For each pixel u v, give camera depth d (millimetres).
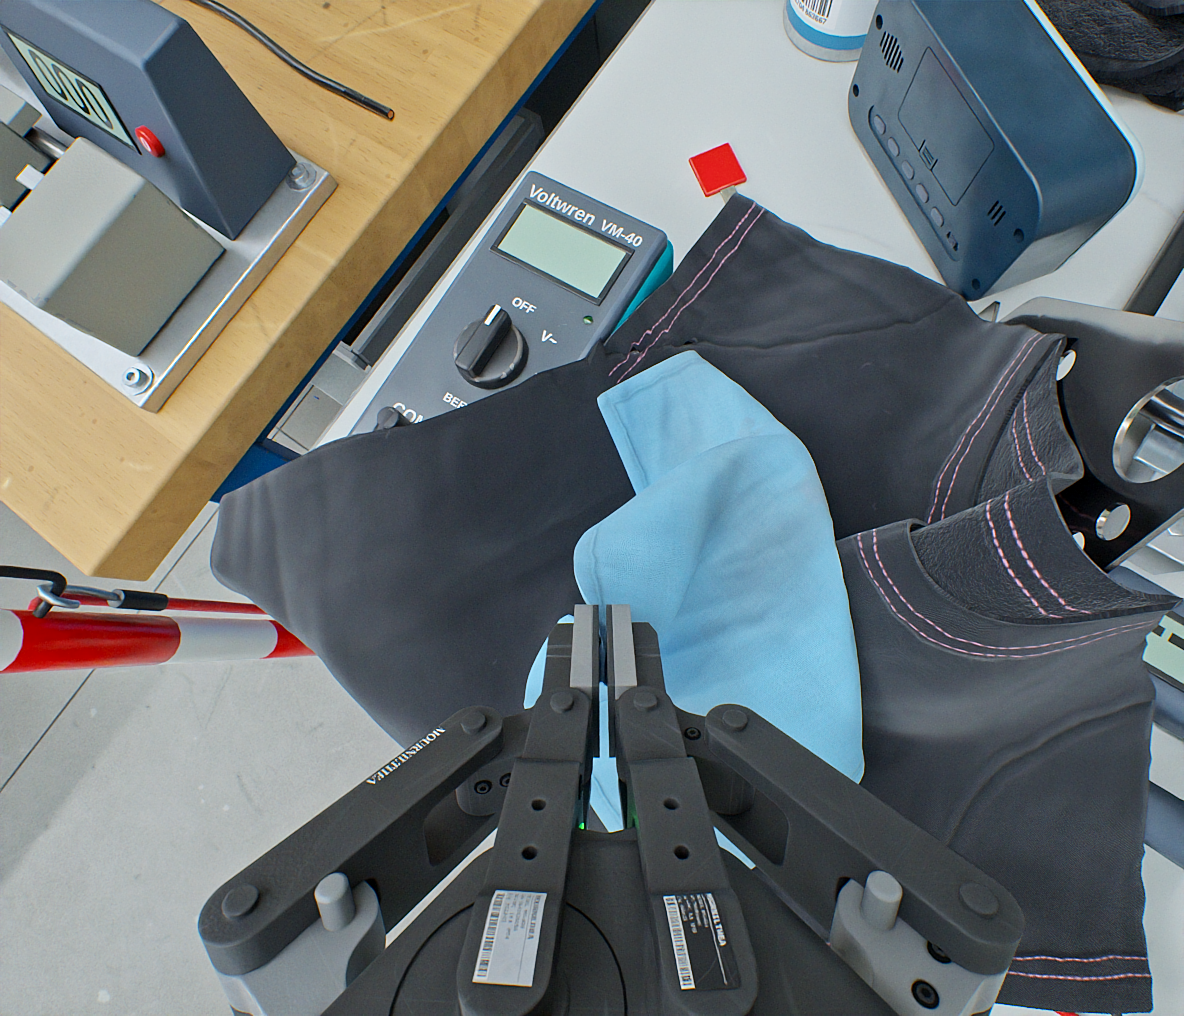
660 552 217
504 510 270
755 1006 77
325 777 1188
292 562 292
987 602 190
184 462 345
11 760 1271
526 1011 75
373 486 262
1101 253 303
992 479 234
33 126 368
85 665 437
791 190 330
